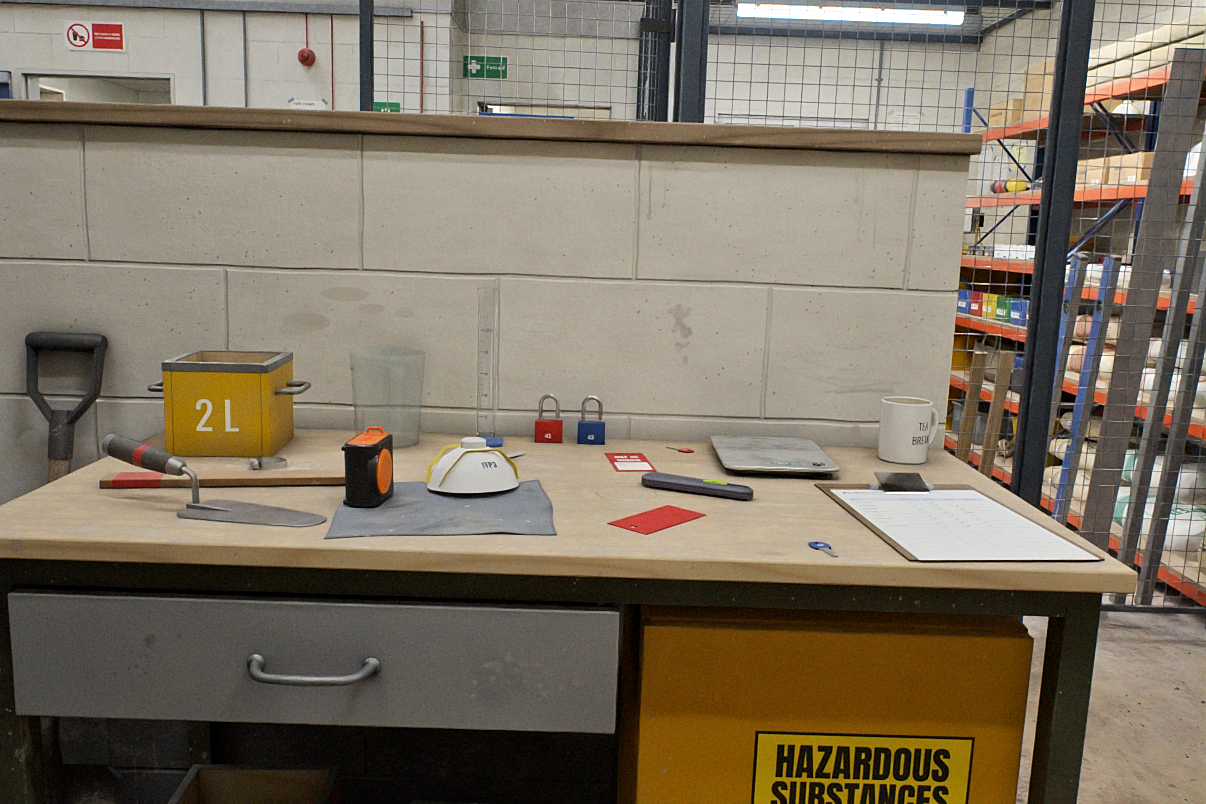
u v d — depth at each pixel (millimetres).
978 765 1186
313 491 1295
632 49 6569
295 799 1550
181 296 1651
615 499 1308
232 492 1277
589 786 1799
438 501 1266
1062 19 2843
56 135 1607
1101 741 2476
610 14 6520
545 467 1469
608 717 1122
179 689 1115
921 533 1190
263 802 1548
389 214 1630
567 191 1625
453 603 1111
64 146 1610
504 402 1682
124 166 1616
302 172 1618
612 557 1079
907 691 1170
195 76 6011
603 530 1171
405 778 1795
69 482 1298
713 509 1276
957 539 1170
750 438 1639
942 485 1431
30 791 1164
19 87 6018
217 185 1621
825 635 1158
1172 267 4288
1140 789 2261
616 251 1641
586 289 1651
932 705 1173
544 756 1789
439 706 1120
